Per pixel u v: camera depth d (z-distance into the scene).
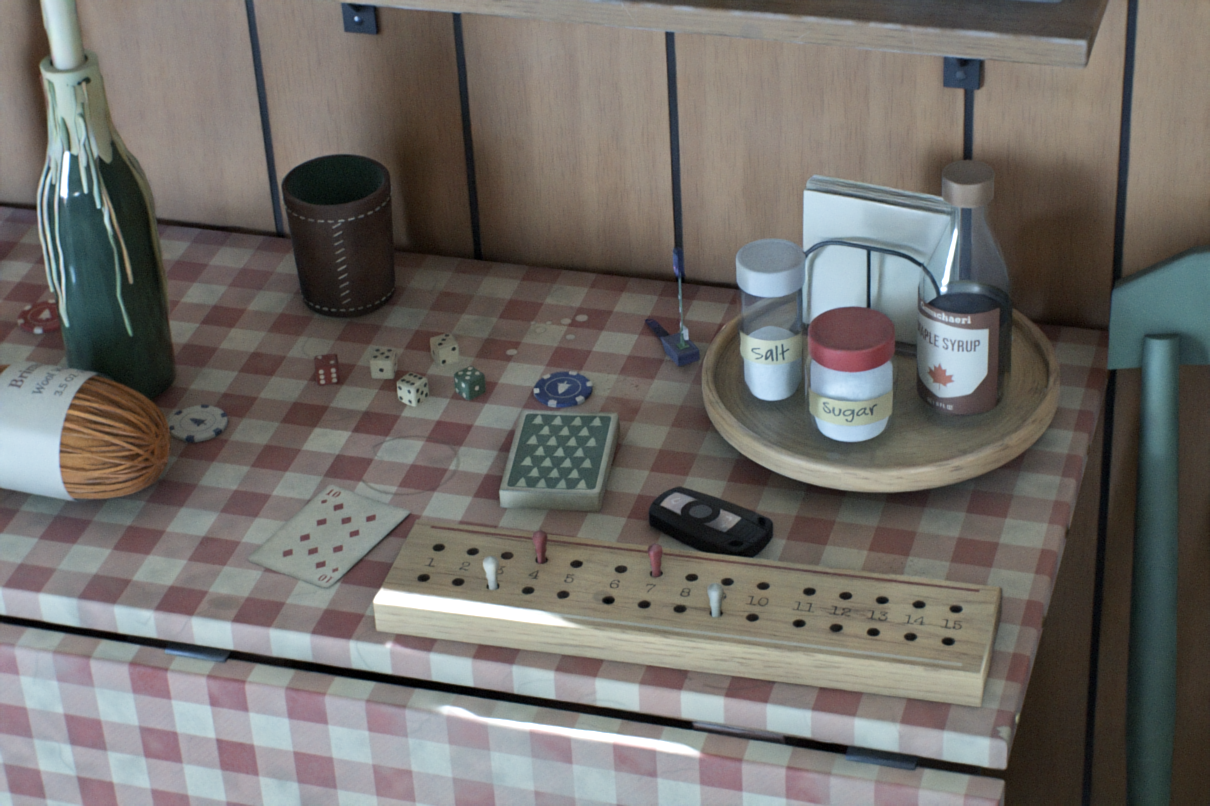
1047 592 1.673
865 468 1.720
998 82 1.830
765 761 1.592
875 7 1.673
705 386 1.803
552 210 1.986
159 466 1.767
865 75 1.855
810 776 1.584
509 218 2.000
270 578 1.716
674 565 1.668
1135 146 1.827
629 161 1.945
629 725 1.624
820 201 1.812
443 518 1.759
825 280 1.840
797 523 1.736
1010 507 1.739
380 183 1.952
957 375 1.735
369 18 1.936
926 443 1.750
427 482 1.791
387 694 1.657
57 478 1.750
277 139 2.020
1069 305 1.908
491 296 1.973
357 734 1.668
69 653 1.704
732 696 1.604
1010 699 1.590
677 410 1.845
